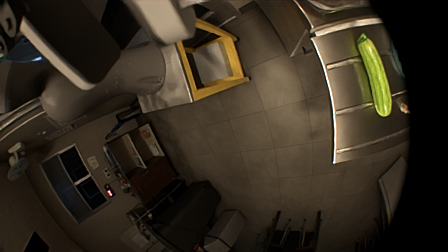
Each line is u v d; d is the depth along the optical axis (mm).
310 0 56
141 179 1982
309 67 593
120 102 1951
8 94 74
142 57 384
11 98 86
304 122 787
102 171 1961
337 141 165
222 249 1358
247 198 1574
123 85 383
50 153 1343
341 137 154
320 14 70
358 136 111
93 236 1444
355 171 430
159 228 1323
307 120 761
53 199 1176
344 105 131
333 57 114
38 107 548
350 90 107
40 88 191
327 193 713
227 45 783
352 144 129
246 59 920
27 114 471
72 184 1536
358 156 114
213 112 1398
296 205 1044
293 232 1150
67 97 230
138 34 451
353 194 423
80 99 264
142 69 395
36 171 1068
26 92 138
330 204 678
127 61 356
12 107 98
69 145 1651
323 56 132
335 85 136
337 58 107
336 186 622
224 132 1412
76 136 1744
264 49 778
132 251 1813
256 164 1284
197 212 1601
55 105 211
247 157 1333
